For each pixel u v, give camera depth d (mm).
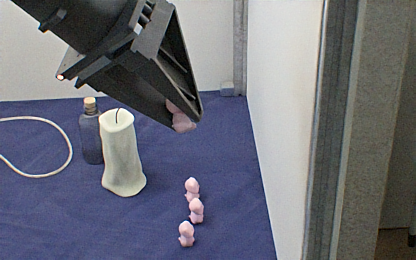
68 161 1158
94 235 1047
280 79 900
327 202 636
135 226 1059
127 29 615
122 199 1100
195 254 1019
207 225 1059
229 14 1216
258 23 1075
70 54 684
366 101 1749
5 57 1231
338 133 594
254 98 1173
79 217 1073
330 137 602
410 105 2013
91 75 665
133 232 1050
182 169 1147
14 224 1064
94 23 635
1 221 1068
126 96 685
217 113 1250
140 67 654
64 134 1207
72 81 1267
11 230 1055
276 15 904
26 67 1245
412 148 2099
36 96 1279
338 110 581
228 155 1171
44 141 1200
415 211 2104
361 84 1723
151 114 695
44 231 1053
